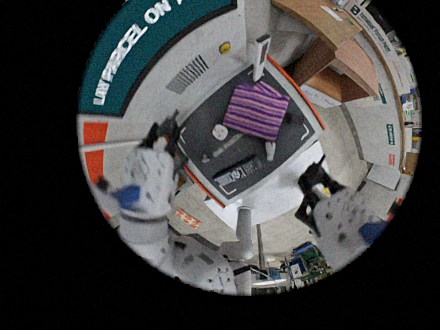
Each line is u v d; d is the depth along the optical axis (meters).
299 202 0.461
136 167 0.069
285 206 0.460
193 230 1.070
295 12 0.144
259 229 0.749
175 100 0.218
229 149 0.311
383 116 0.459
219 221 1.083
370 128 0.709
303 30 0.229
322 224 0.052
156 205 0.056
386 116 0.417
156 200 0.059
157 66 0.105
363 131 0.855
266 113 0.282
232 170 0.289
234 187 0.308
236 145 0.311
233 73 0.318
